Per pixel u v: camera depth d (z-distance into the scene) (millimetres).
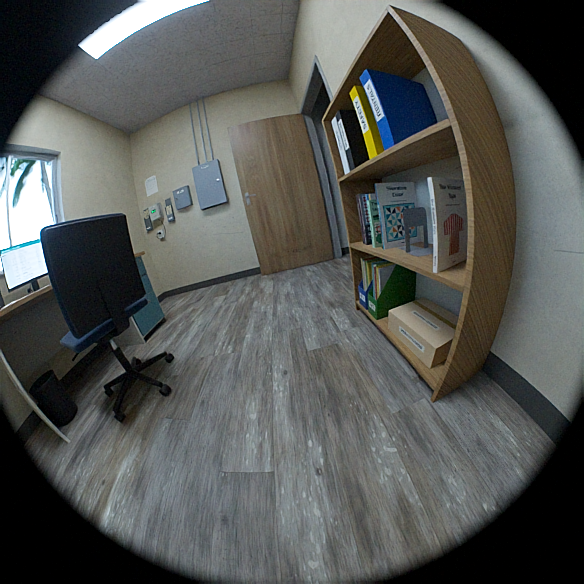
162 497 211
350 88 457
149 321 1316
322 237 2273
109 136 1212
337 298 1325
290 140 1860
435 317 582
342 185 870
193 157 1936
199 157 1948
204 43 695
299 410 554
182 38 521
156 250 2268
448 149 320
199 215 2198
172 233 2226
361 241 967
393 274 777
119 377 655
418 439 322
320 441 423
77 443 250
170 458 363
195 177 1945
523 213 208
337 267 2027
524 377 209
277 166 1958
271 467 360
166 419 535
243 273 2495
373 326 912
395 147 376
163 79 967
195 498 240
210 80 1320
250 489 290
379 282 803
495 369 341
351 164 671
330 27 431
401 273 780
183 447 418
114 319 510
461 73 117
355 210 916
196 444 437
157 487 240
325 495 255
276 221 2167
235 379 759
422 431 339
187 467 342
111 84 585
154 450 380
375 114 384
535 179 135
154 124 1651
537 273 196
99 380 740
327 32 489
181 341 1167
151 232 2179
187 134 1807
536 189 143
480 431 229
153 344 1175
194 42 634
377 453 334
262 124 1760
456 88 138
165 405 611
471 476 132
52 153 485
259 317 1312
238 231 2319
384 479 253
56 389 350
